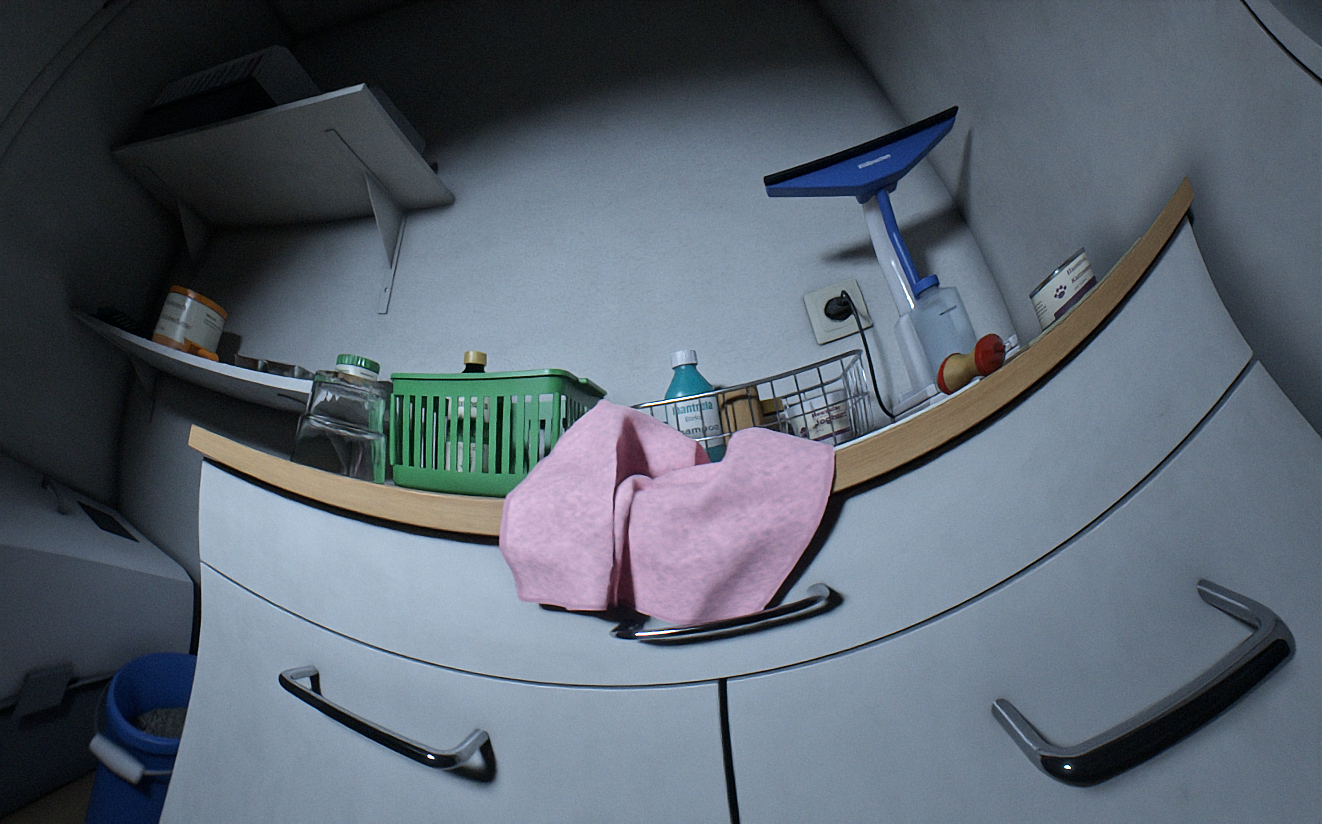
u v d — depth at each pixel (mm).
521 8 1471
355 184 896
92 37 945
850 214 630
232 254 957
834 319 511
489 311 703
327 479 184
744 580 88
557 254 762
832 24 971
